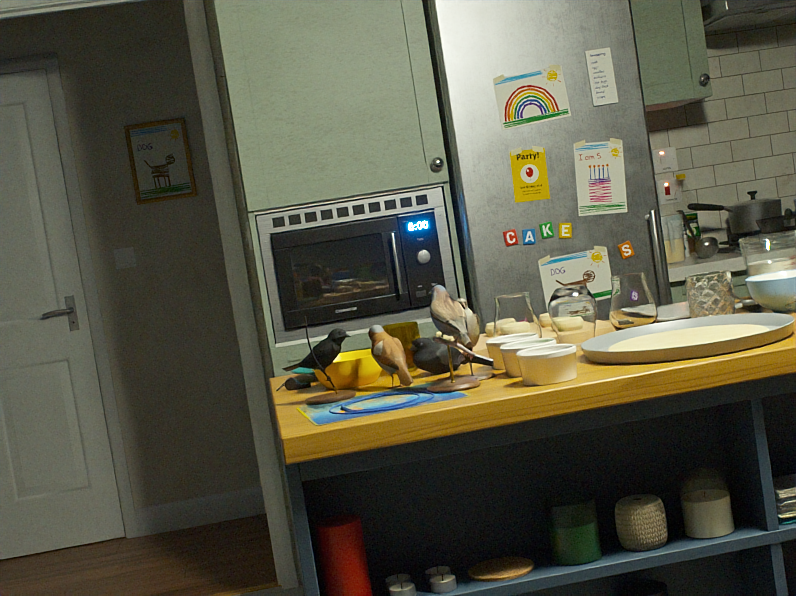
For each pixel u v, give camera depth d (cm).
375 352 197.4
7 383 518.1
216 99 402.7
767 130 429.3
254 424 415.0
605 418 174.8
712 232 428.3
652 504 179.0
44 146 515.4
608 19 353.0
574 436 188.5
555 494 188.5
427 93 355.0
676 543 180.6
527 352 182.6
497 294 352.3
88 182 518.3
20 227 516.0
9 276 516.3
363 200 357.4
